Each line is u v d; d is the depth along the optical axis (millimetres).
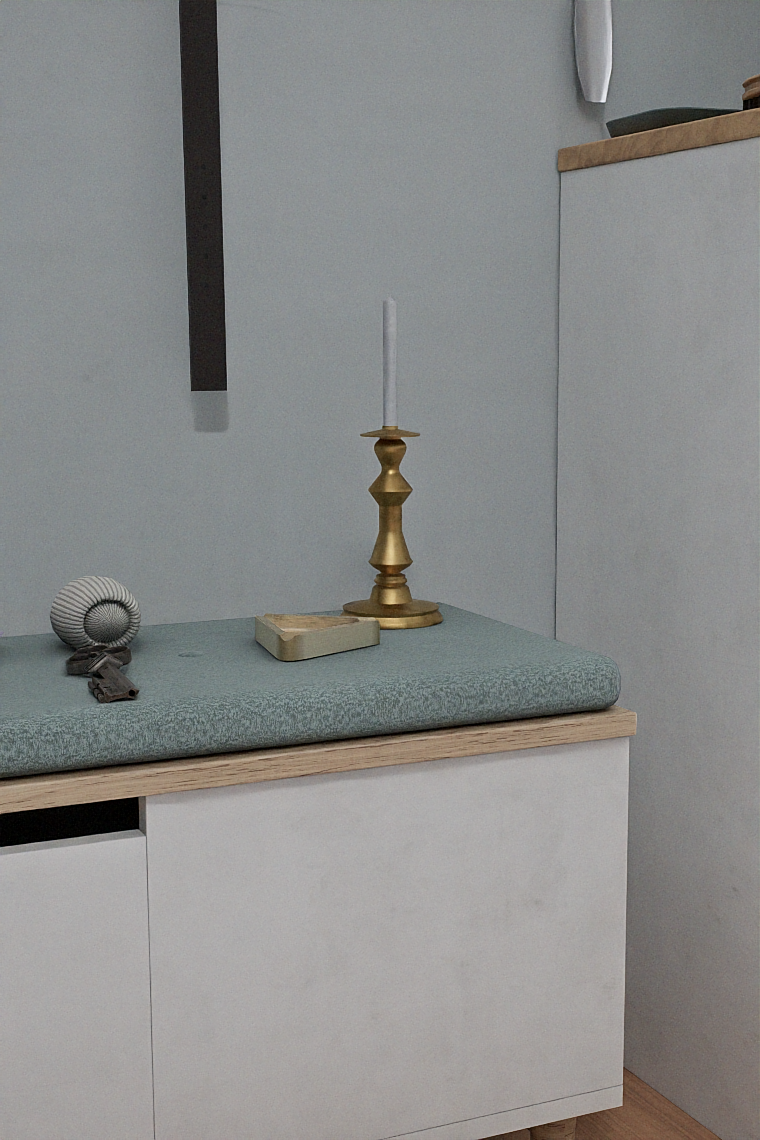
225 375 1405
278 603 1505
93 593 1211
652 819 1488
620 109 1587
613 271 1490
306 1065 1150
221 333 1399
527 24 1534
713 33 1620
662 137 1399
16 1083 1062
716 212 1342
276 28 1433
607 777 1225
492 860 1192
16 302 1370
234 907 1111
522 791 1195
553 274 1580
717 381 1356
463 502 1571
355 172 1481
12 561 1397
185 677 1147
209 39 1360
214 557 1473
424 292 1525
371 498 1530
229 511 1473
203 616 1476
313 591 1518
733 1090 1398
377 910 1157
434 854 1171
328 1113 1162
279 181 1452
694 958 1440
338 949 1148
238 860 1107
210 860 1099
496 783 1185
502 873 1197
